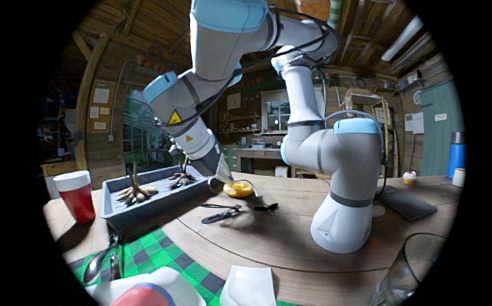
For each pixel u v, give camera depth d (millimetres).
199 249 128
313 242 135
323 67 1670
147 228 134
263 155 1878
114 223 81
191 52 1517
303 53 161
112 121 734
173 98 123
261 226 204
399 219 77
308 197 312
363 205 95
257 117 2460
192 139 173
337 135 140
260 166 2532
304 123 200
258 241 160
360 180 100
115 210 131
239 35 59
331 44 108
